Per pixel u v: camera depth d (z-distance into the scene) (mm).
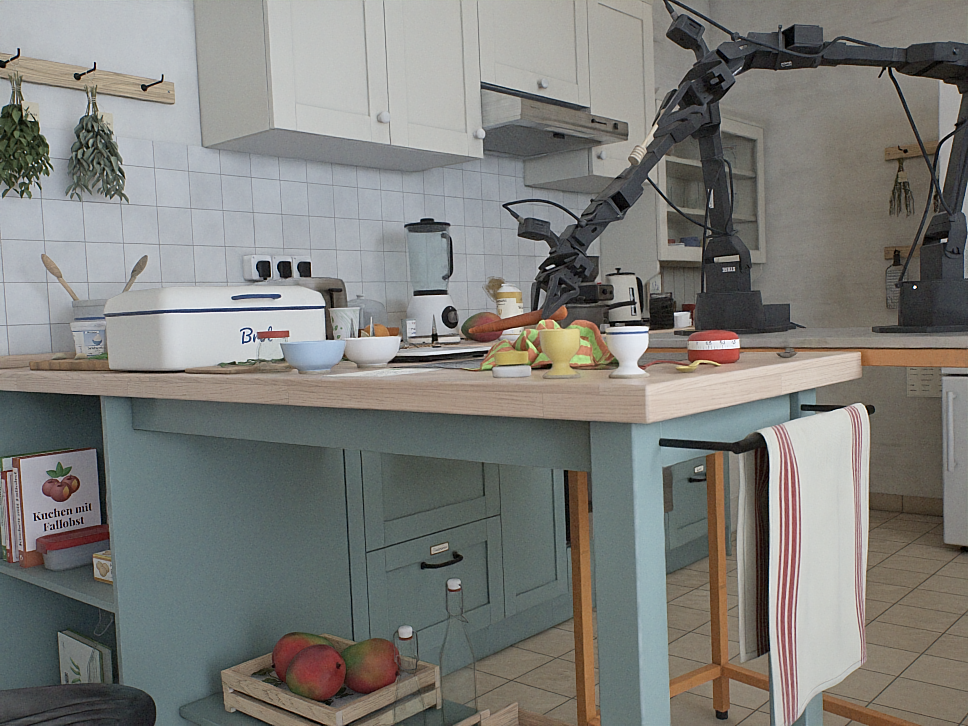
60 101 2297
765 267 4637
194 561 1887
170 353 1610
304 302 1814
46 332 2268
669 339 1690
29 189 2236
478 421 1197
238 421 1551
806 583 1079
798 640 1071
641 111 3674
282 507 2047
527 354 1153
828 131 4385
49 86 2277
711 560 2208
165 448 1837
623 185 1667
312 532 2109
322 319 1853
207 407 1609
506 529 2648
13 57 2122
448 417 1232
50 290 2275
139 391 1618
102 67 2376
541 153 3509
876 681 2408
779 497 1045
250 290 1740
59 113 2296
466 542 2523
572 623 2951
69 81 2286
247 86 2430
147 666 1813
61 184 2293
